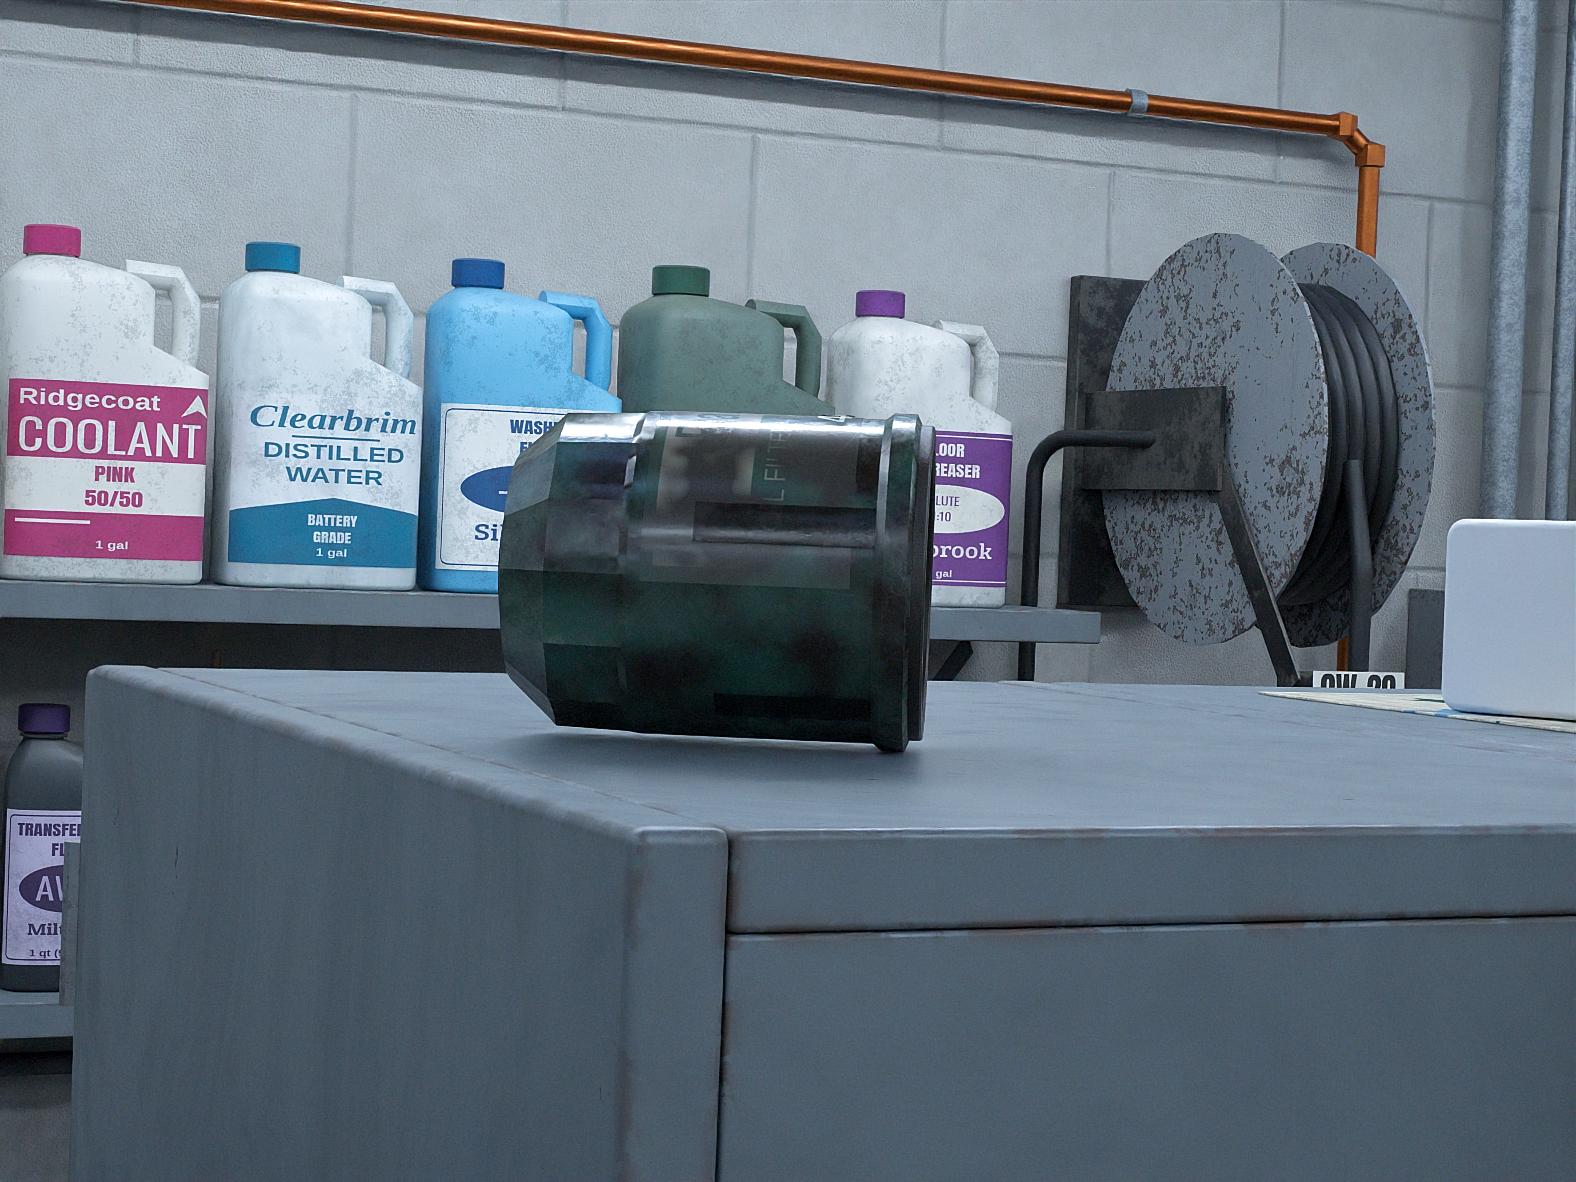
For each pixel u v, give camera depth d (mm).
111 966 833
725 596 627
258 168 2683
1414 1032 537
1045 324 3030
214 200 2668
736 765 607
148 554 2416
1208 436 2811
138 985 800
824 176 2920
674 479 633
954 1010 498
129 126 2633
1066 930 506
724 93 2871
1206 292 2851
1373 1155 535
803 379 2711
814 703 637
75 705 2633
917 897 494
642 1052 473
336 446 2477
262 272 2482
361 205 2725
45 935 2418
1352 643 2707
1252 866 521
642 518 630
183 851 756
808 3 2905
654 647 632
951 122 2976
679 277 2637
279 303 2453
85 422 2388
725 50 2827
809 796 544
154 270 2452
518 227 2789
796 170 2907
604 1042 480
